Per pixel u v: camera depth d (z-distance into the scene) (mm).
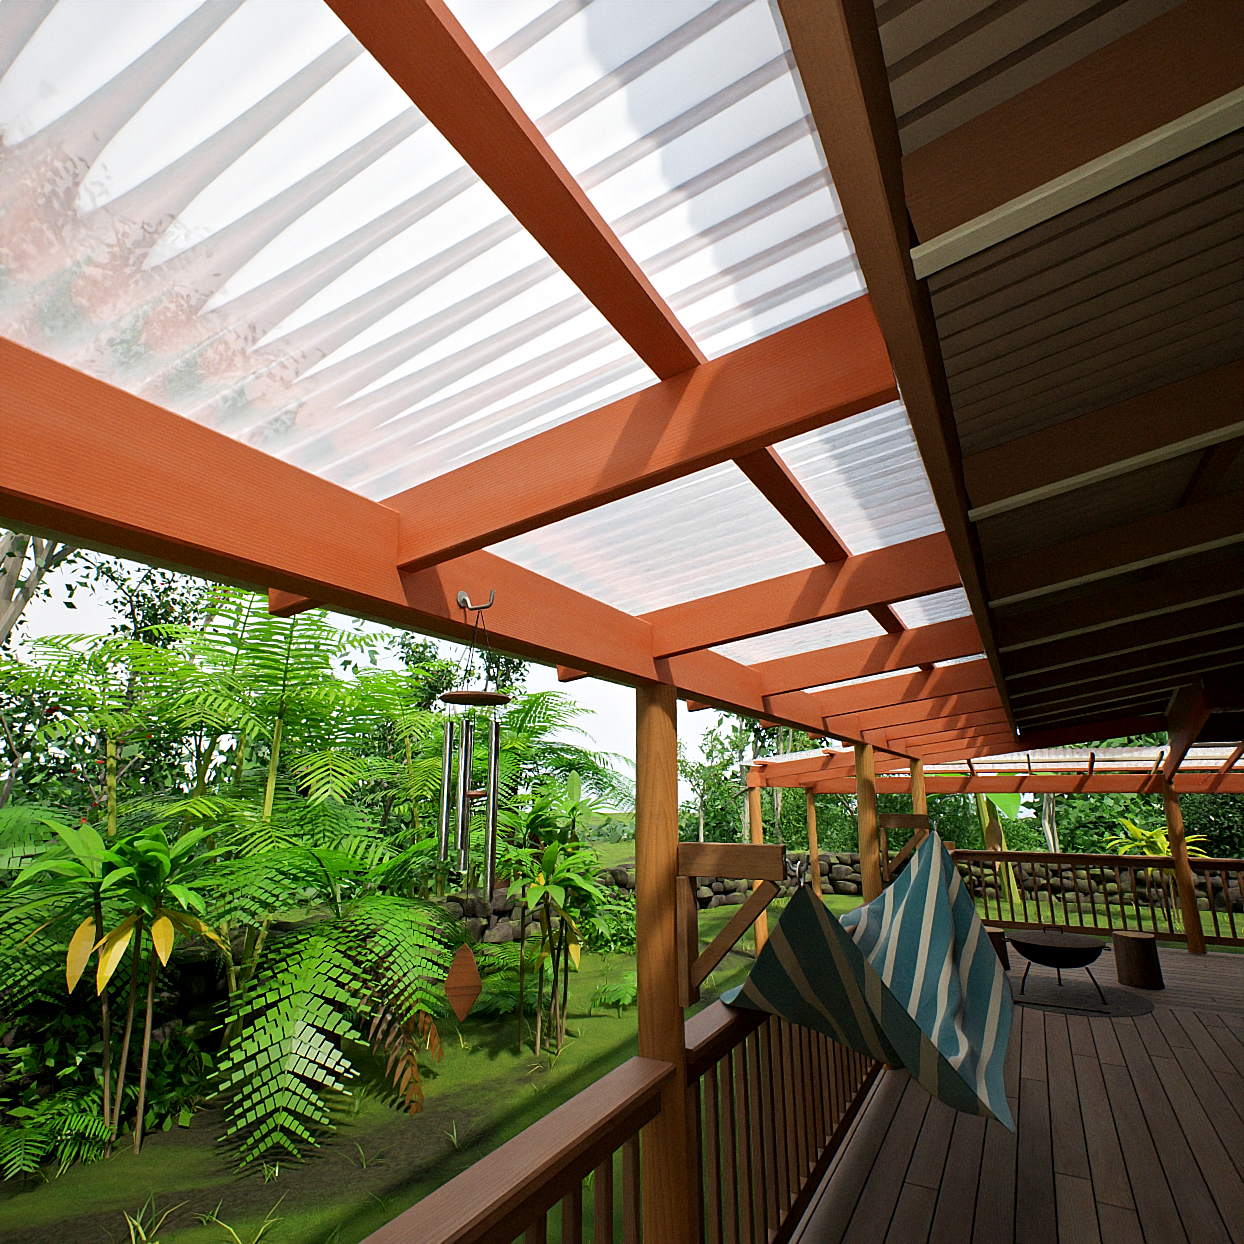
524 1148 1473
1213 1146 3550
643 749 2144
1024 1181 3217
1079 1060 4651
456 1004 1224
